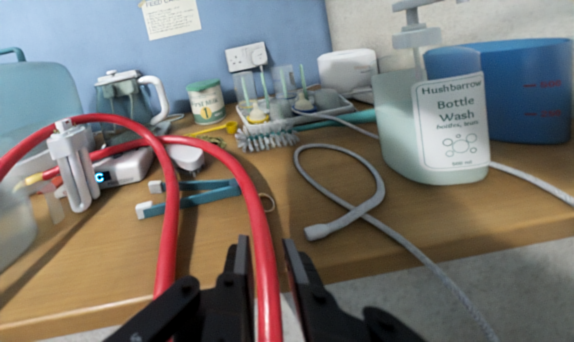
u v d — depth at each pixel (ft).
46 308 0.457
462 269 0.447
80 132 0.797
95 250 0.587
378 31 1.426
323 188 0.614
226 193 0.682
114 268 0.518
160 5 1.929
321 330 0.165
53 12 1.938
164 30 1.953
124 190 0.866
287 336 0.463
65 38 1.963
